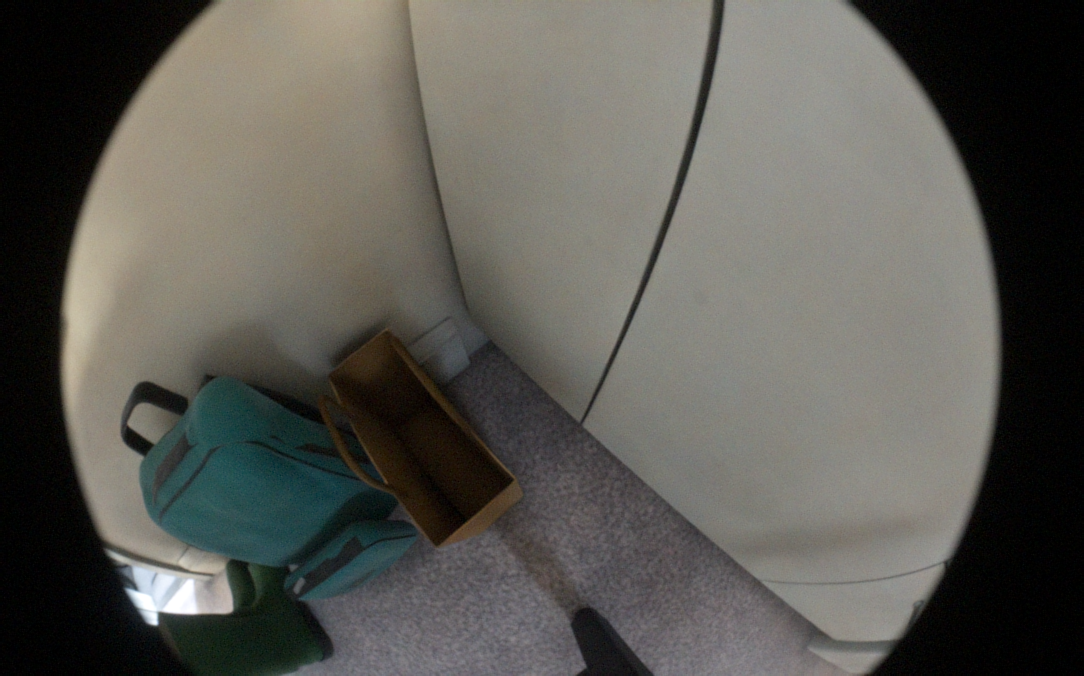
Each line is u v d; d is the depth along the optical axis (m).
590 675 0.153
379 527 0.270
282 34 0.060
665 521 0.409
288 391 0.301
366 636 0.276
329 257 0.255
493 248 0.273
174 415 0.151
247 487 0.145
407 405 0.483
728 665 0.211
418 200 0.294
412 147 0.241
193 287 0.137
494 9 0.084
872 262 0.050
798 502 0.136
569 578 0.366
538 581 0.364
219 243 0.143
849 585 0.085
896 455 0.055
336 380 0.325
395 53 0.148
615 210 0.144
